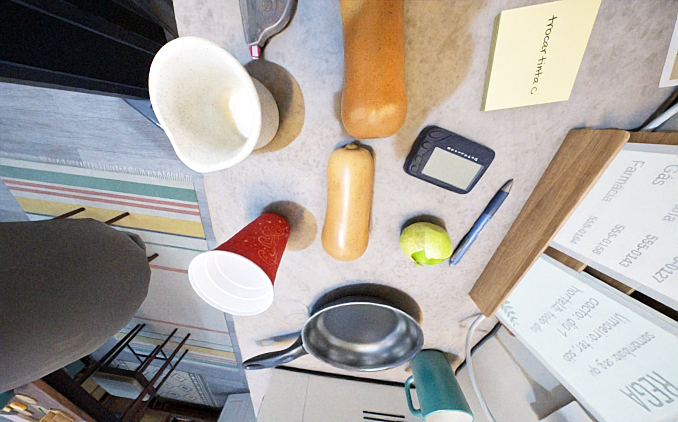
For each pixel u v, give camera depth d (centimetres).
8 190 123.9
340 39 16.4
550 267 19.1
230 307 17.9
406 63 16.8
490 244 24.3
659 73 15.4
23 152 109.8
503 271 23.1
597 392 15.4
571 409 20.0
